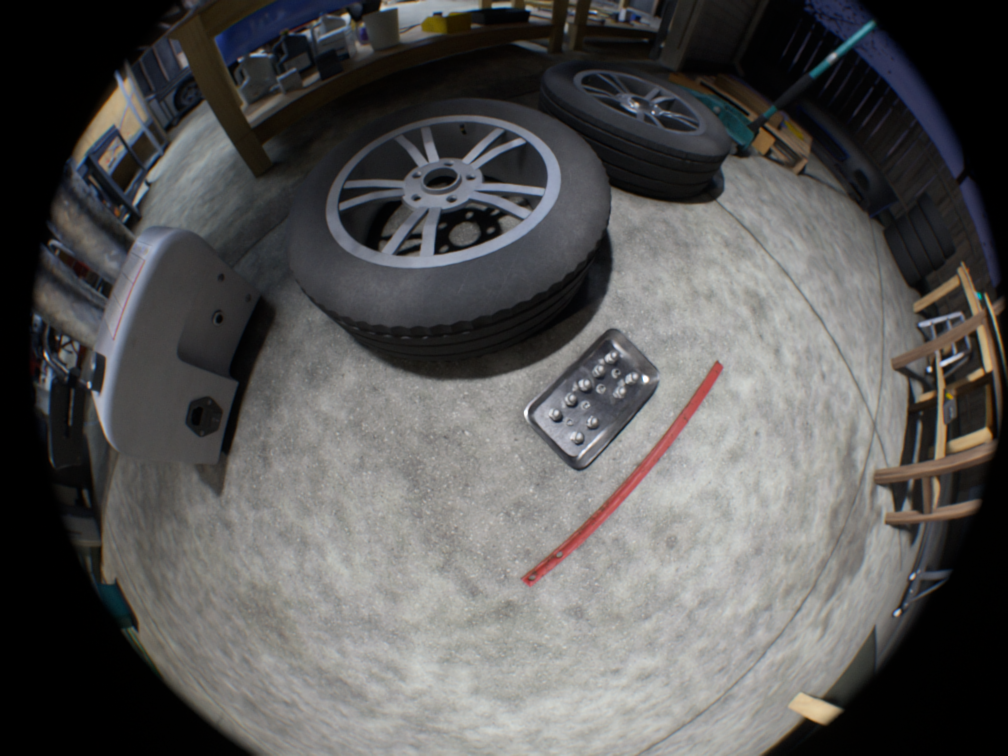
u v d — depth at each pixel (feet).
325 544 1.368
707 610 1.302
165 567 0.834
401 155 1.826
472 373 1.789
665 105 2.427
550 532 1.516
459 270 1.264
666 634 1.252
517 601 1.358
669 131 1.816
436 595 1.338
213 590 0.979
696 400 1.783
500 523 1.520
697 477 1.643
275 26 2.140
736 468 1.664
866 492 1.528
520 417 1.723
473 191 1.585
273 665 0.820
